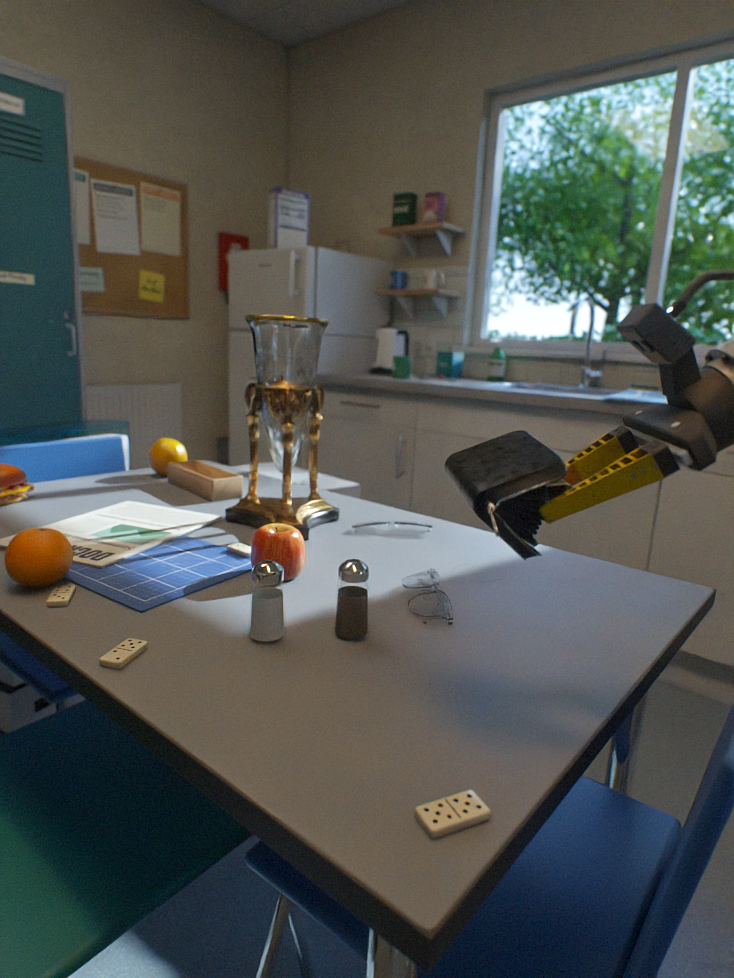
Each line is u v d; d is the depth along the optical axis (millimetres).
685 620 771
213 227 3225
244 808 442
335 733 516
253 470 1086
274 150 3431
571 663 651
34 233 2129
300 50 3331
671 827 808
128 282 2917
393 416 2550
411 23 2885
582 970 615
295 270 2722
